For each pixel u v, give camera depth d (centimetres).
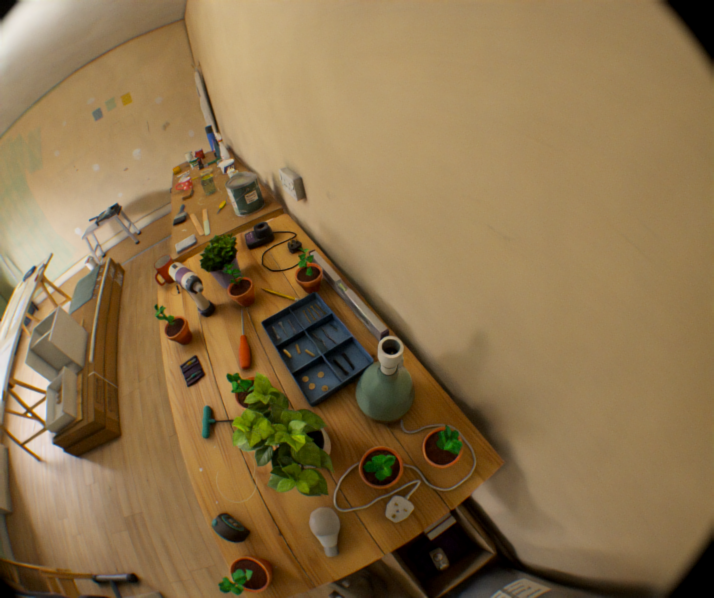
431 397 57.8
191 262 100.4
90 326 151.7
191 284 64.8
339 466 50.0
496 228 30.1
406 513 40.2
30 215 167.8
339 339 70.4
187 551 79.7
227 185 107.2
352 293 73.6
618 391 19.5
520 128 19.9
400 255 54.8
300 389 59.2
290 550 38.2
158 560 72.3
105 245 271.6
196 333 76.3
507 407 42.5
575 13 6.3
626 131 10.0
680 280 9.9
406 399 48.6
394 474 42.3
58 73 82.7
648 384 15.1
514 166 23.2
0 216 127.5
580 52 9.1
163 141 243.3
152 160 250.0
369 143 44.2
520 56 14.4
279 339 71.5
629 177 12.0
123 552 69.4
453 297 45.2
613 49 6.0
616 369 19.5
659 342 13.4
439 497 43.1
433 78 24.9
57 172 170.7
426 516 40.8
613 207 14.9
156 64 171.8
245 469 50.2
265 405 41.0
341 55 35.1
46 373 108.5
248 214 116.0
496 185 26.8
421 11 18.6
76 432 97.9
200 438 55.0
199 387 64.3
